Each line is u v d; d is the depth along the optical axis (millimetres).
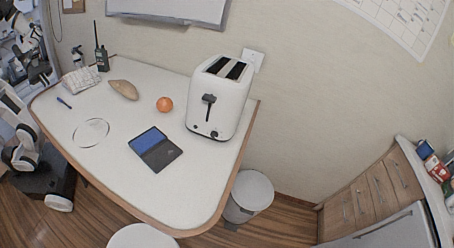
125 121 450
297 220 1020
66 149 311
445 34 203
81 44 849
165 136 436
